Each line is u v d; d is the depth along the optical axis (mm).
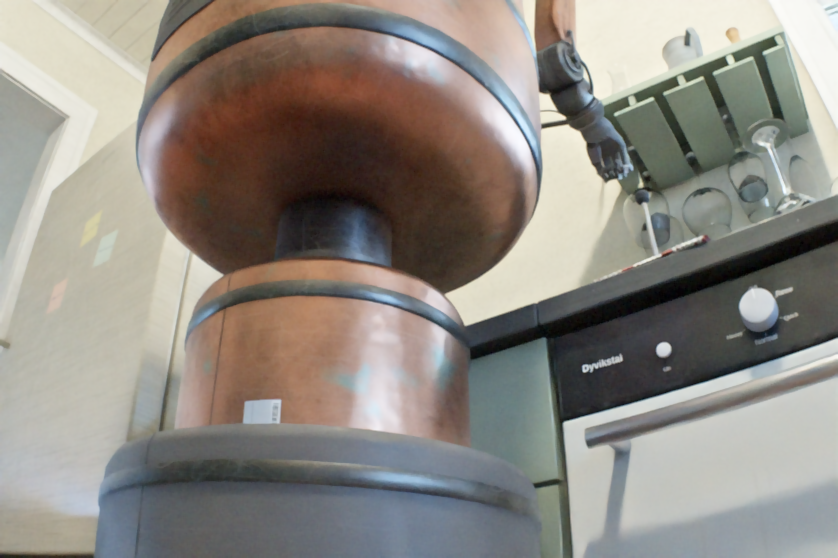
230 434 348
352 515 327
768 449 583
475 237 612
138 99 2384
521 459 741
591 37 1868
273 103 481
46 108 2028
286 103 481
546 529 684
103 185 1572
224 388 419
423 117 497
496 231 609
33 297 1569
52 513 1074
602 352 740
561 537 670
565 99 1024
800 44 1403
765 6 1539
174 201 570
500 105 536
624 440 630
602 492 669
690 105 1288
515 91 563
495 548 358
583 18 1924
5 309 1686
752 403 566
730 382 638
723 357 651
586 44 1868
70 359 1272
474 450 383
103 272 1342
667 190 1504
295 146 512
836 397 561
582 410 724
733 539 564
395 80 479
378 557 319
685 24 1679
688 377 666
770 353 621
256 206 572
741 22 1567
